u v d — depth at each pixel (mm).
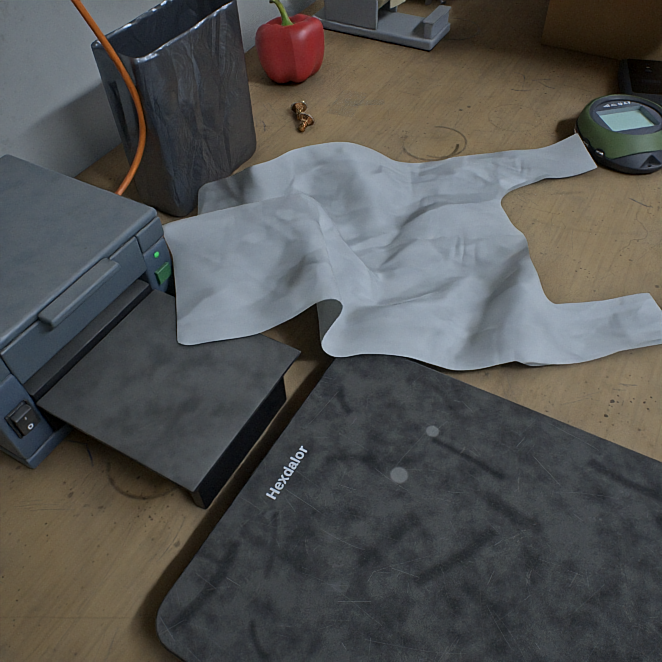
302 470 399
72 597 376
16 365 380
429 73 785
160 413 396
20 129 595
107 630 363
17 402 392
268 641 333
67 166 658
